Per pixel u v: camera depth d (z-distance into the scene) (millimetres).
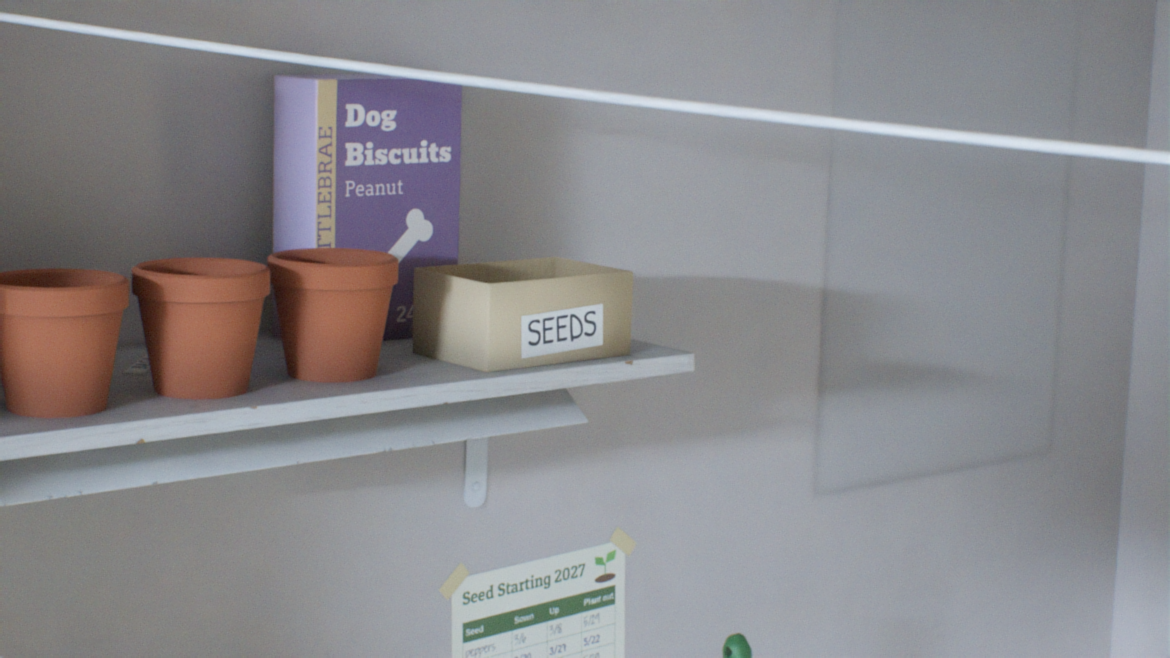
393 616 2021
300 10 1865
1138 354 2694
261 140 1858
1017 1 2467
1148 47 2635
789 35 2243
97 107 1756
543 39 2038
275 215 1839
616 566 2192
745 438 2286
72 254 1760
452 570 2058
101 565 1817
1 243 1720
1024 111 2502
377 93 1816
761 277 2267
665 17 2131
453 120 1870
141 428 1515
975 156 2458
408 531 2018
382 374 1707
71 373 1506
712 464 2260
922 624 2515
